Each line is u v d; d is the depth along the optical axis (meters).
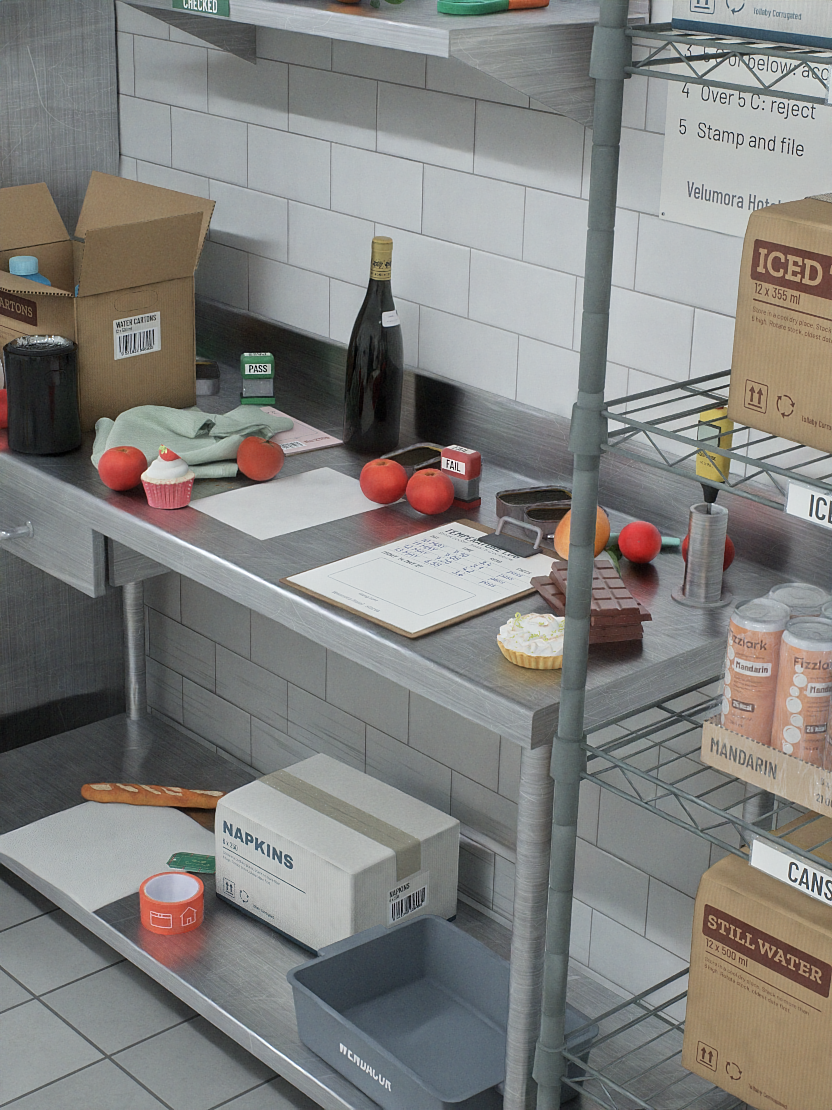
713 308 2.385
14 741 3.460
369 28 2.238
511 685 2.064
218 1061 2.941
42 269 3.040
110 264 2.743
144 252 2.777
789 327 1.695
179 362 2.901
